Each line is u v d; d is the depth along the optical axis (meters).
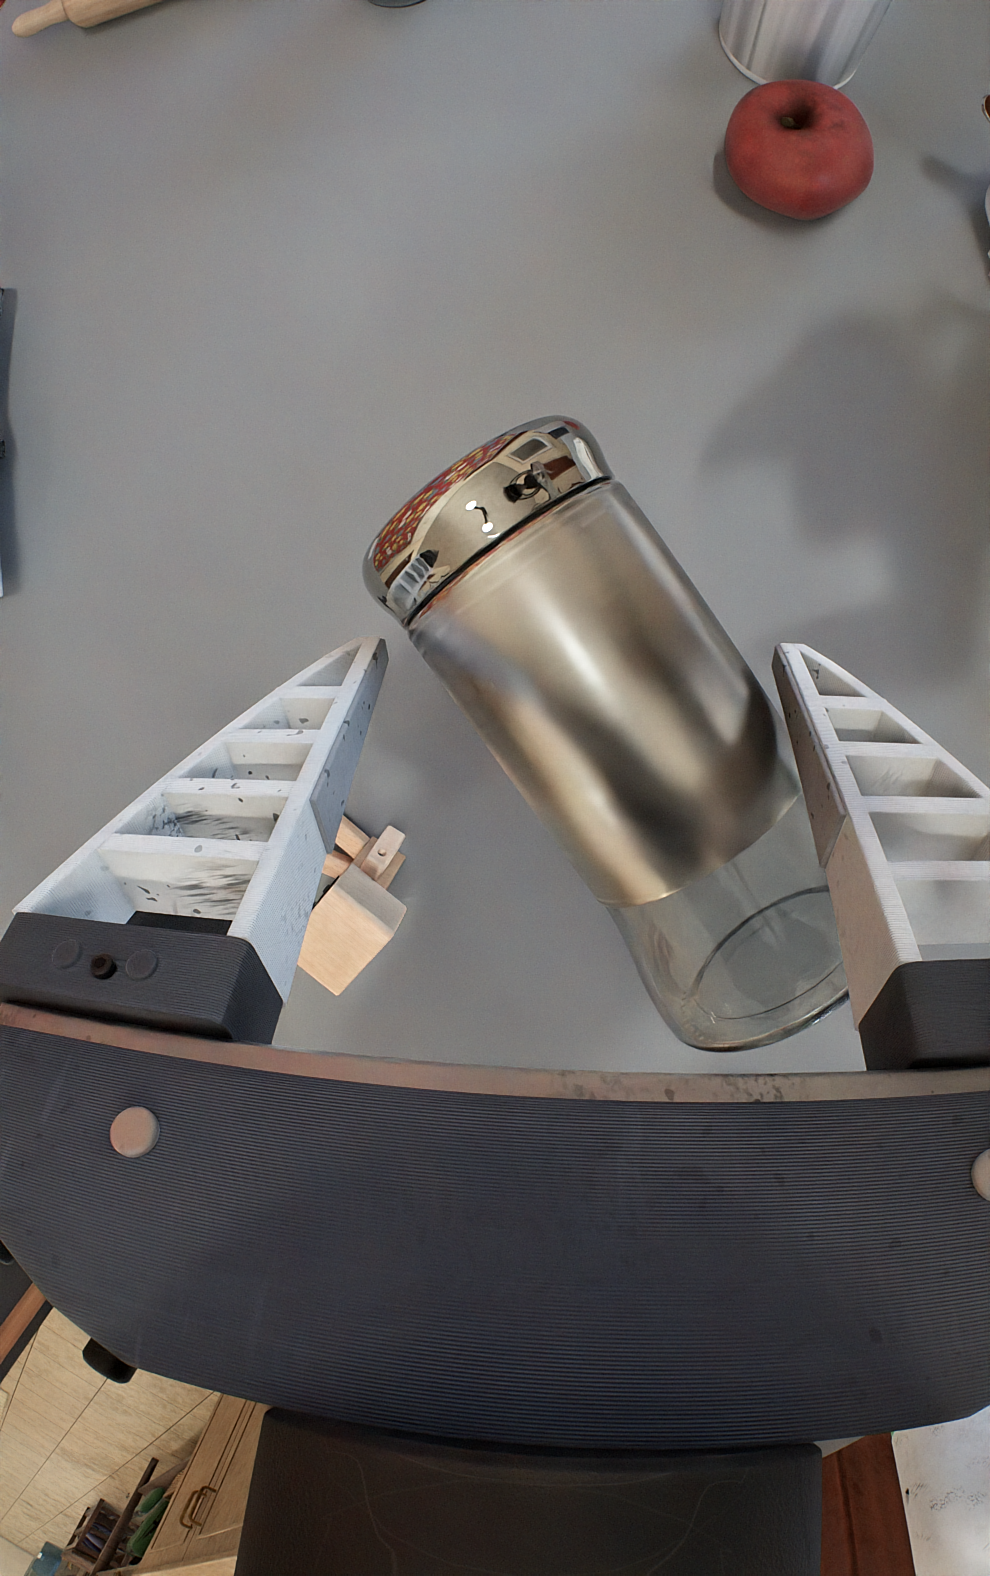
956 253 0.276
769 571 0.341
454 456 0.348
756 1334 0.052
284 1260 0.060
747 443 0.325
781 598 0.344
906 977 0.080
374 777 0.404
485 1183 0.065
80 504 0.383
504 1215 0.062
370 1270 0.059
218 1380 0.052
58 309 0.349
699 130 0.279
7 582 0.405
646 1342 0.053
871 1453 0.629
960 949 0.381
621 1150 0.066
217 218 0.324
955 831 0.103
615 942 0.412
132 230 0.330
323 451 0.356
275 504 0.368
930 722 0.349
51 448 0.375
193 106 0.303
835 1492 0.573
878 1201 0.059
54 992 0.085
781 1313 0.053
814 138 0.225
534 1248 0.060
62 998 0.085
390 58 0.285
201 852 0.103
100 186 0.323
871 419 0.311
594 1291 0.057
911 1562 0.484
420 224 0.314
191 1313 0.056
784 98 0.225
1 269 0.345
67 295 0.346
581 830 0.134
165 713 0.413
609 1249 0.059
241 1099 0.072
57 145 0.316
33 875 0.467
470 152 0.299
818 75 0.242
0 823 0.459
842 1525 0.528
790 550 0.337
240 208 0.321
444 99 0.290
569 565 0.119
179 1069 0.075
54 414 0.369
